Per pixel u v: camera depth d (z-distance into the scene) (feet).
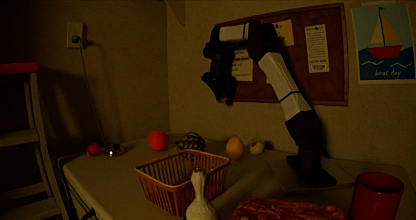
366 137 1.959
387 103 1.778
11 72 1.475
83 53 2.563
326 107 2.225
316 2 2.107
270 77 1.869
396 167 1.543
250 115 2.880
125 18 3.038
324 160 1.859
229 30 2.318
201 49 3.287
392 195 0.678
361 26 1.835
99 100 2.832
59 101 2.345
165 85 3.847
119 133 3.135
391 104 1.750
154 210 1.243
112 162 2.099
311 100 2.285
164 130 3.892
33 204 1.628
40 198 2.095
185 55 3.525
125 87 3.178
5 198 1.450
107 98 2.937
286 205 0.960
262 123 2.778
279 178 1.568
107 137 2.966
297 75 2.372
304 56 2.285
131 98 3.283
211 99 3.280
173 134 3.442
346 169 1.696
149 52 3.496
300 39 2.283
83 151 2.652
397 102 1.704
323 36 2.103
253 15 2.647
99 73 2.798
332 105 2.177
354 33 1.899
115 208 1.230
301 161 1.615
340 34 1.982
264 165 1.983
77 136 2.576
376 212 0.716
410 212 0.877
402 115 1.679
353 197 0.864
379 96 1.828
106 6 2.740
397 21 1.566
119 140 3.139
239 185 1.592
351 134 2.067
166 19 3.722
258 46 1.861
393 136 1.759
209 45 2.721
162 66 3.756
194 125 3.582
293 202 0.976
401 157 1.706
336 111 2.155
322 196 1.305
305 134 1.550
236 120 3.035
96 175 1.737
